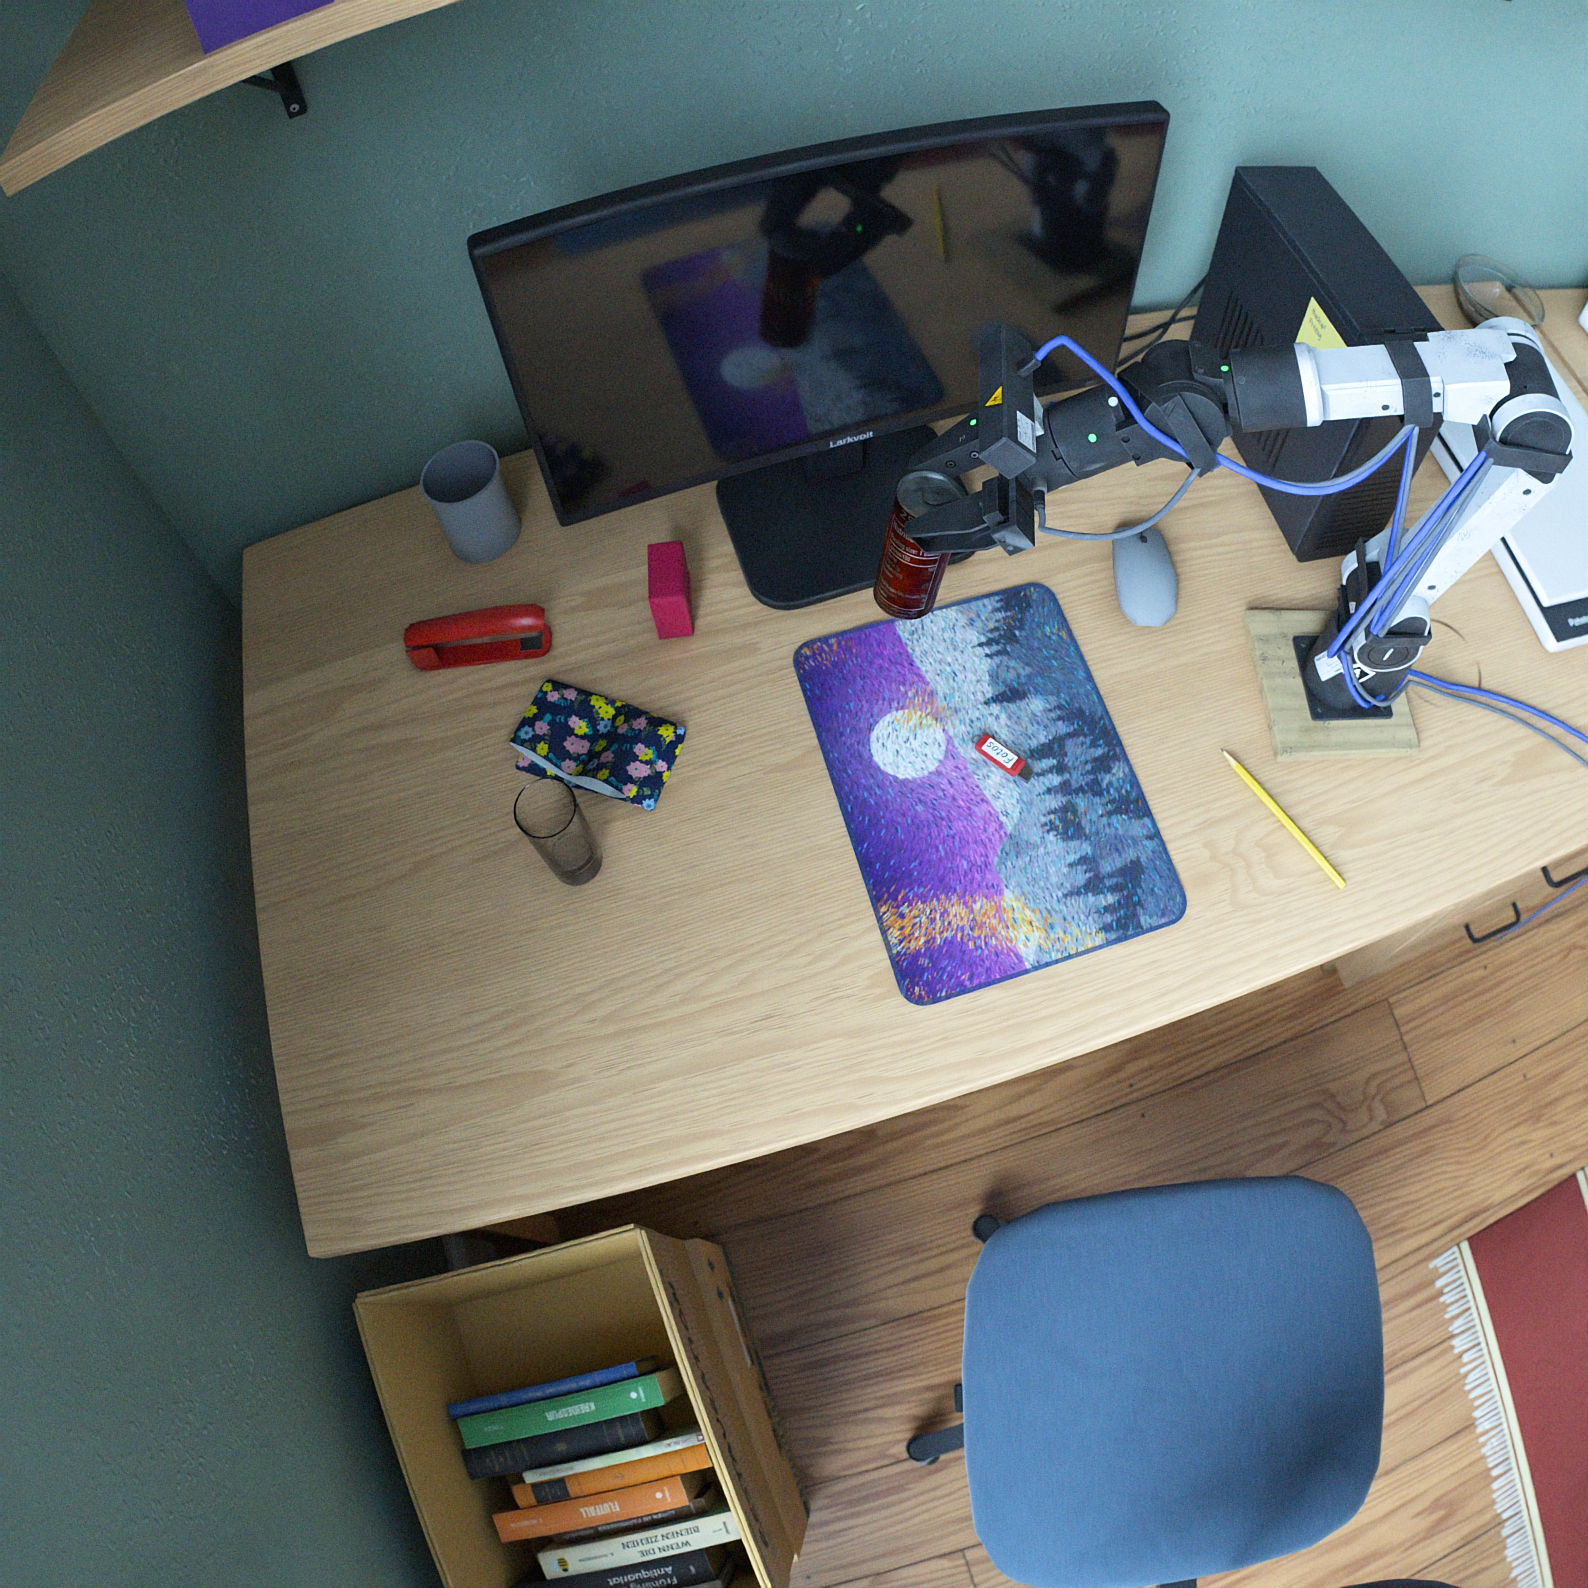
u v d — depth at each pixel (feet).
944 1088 2.931
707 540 3.640
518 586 3.591
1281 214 2.981
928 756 3.304
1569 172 3.722
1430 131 3.457
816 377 2.997
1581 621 3.364
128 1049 2.513
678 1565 3.117
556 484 3.026
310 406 3.383
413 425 3.644
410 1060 2.977
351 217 2.795
